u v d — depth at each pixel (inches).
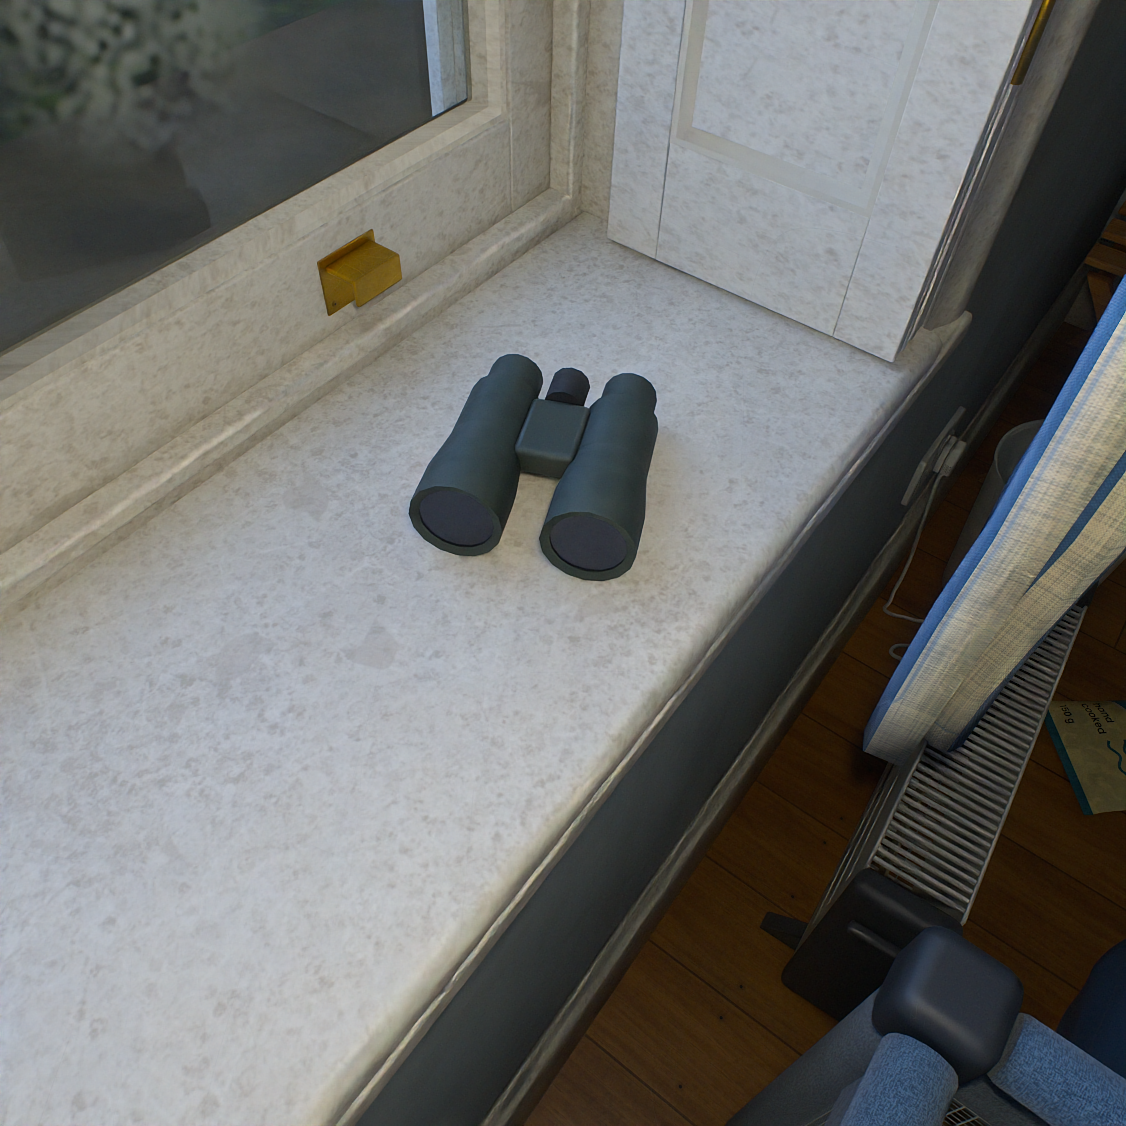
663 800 33.90
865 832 42.85
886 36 19.66
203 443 20.92
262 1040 14.13
